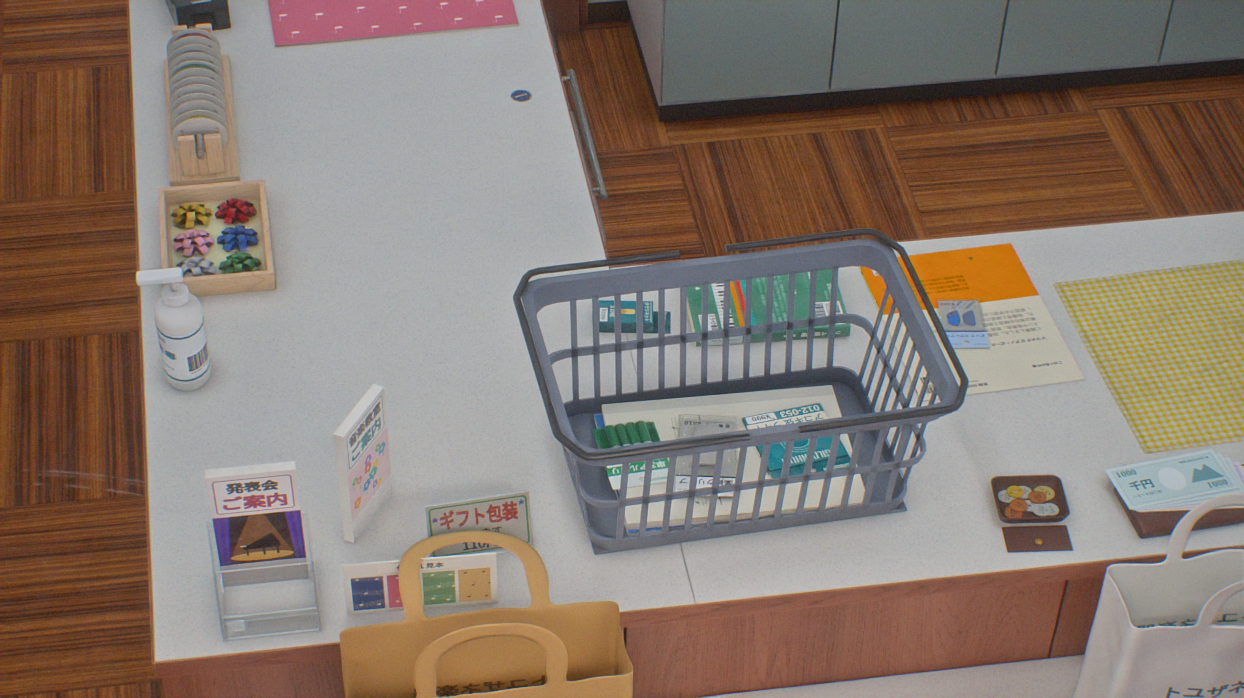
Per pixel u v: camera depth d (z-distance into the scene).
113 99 5.153
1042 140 5.102
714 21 4.873
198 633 2.927
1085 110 5.182
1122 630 2.950
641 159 5.031
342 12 3.893
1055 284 3.431
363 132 3.667
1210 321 3.378
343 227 3.500
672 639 3.088
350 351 3.304
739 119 5.138
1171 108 5.193
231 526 2.829
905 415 2.882
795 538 3.060
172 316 3.152
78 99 5.151
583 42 5.336
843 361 3.306
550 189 3.572
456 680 2.943
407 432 3.189
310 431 3.188
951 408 2.892
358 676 2.917
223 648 2.911
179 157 3.595
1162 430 3.215
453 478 3.128
